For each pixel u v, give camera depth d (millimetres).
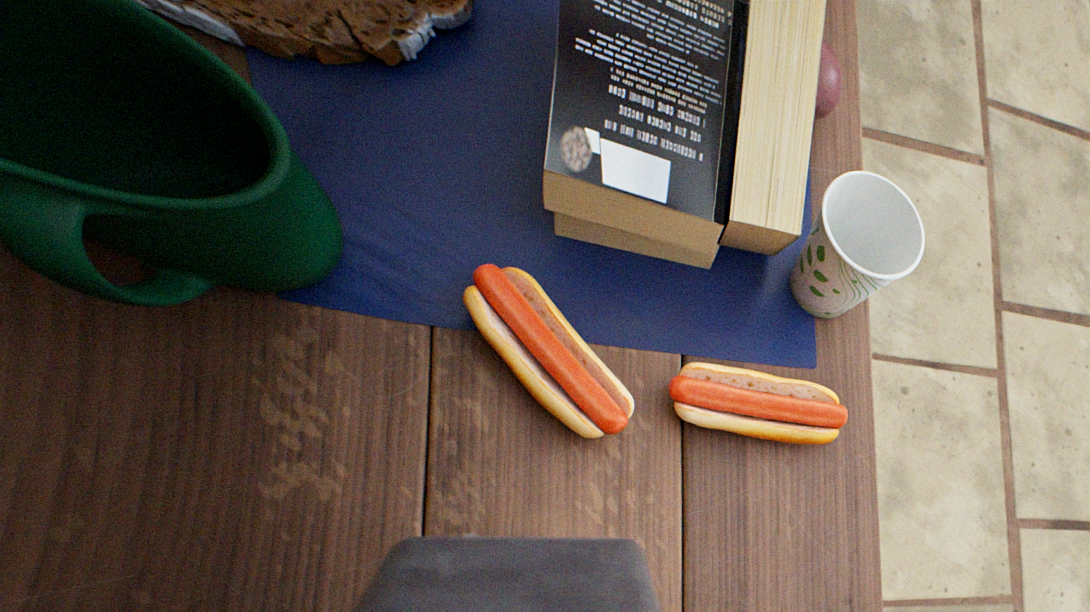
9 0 408
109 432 446
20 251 381
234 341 468
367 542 475
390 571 96
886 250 608
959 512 1663
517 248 540
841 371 641
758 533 586
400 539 482
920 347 1684
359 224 502
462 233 526
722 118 530
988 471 1716
